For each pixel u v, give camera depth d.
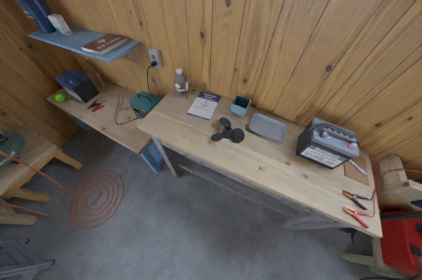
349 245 1.157
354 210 0.541
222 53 0.710
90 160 1.512
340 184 0.619
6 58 0.975
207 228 1.218
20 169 0.979
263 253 1.122
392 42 0.405
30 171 1.045
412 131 0.555
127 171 1.471
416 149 0.598
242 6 0.523
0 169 0.966
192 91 0.934
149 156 1.203
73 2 0.852
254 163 0.666
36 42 1.095
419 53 0.391
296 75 0.628
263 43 0.592
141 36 0.839
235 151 0.698
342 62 0.510
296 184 0.615
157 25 0.739
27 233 1.082
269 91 0.754
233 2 0.525
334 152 0.573
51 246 1.050
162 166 1.527
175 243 1.139
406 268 0.735
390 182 0.629
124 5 0.724
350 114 0.637
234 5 0.532
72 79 1.128
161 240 1.145
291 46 0.553
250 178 0.625
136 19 0.762
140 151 1.016
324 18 0.444
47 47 1.172
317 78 0.595
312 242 1.171
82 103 1.248
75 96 1.222
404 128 0.563
